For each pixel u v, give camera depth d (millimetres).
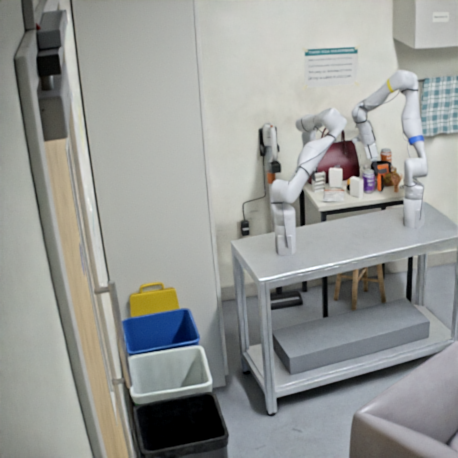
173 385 3118
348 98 4115
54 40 966
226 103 3928
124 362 2079
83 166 2401
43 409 675
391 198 3897
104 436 1429
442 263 4794
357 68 4050
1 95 685
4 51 734
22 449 527
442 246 3489
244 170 4130
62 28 1020
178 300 3439
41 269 847
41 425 644
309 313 4317
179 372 3101
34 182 879
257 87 3937
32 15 953
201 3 3649
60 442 751
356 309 4273
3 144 667
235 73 3868
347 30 3935
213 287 3462
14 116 770
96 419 1094
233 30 3760
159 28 2867
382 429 2340
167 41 2900
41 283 826
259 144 4074
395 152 4350
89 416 1051
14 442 501
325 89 4053
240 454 3286
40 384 686
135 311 3371
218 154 4044
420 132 3462
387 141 4303
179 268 3368
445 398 2569
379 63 4073
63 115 988
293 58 3921
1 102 681
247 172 4140
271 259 3321
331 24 3895
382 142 4297
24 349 626
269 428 3441
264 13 3766
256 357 3683
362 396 3641
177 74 2973
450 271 4721
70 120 1799
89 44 2812
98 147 3011
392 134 4292
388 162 4143
